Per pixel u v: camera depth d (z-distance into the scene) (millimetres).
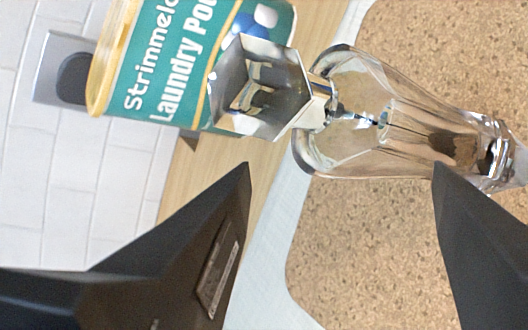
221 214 102
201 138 553
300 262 354
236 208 112
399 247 280
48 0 442
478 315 93
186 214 96
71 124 522
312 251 344
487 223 91
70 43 448
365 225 306
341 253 319
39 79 439
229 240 107
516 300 75
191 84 384
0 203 488
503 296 81
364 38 336
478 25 257
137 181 609
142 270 75
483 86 249
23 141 486
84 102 454
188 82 381
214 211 97
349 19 361
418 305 260
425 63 286
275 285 383
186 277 84
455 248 106
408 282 270
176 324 80
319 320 326
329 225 334
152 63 354
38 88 442
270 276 390
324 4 394
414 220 274
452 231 108
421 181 275
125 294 62
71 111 516
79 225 575
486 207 98
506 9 242
